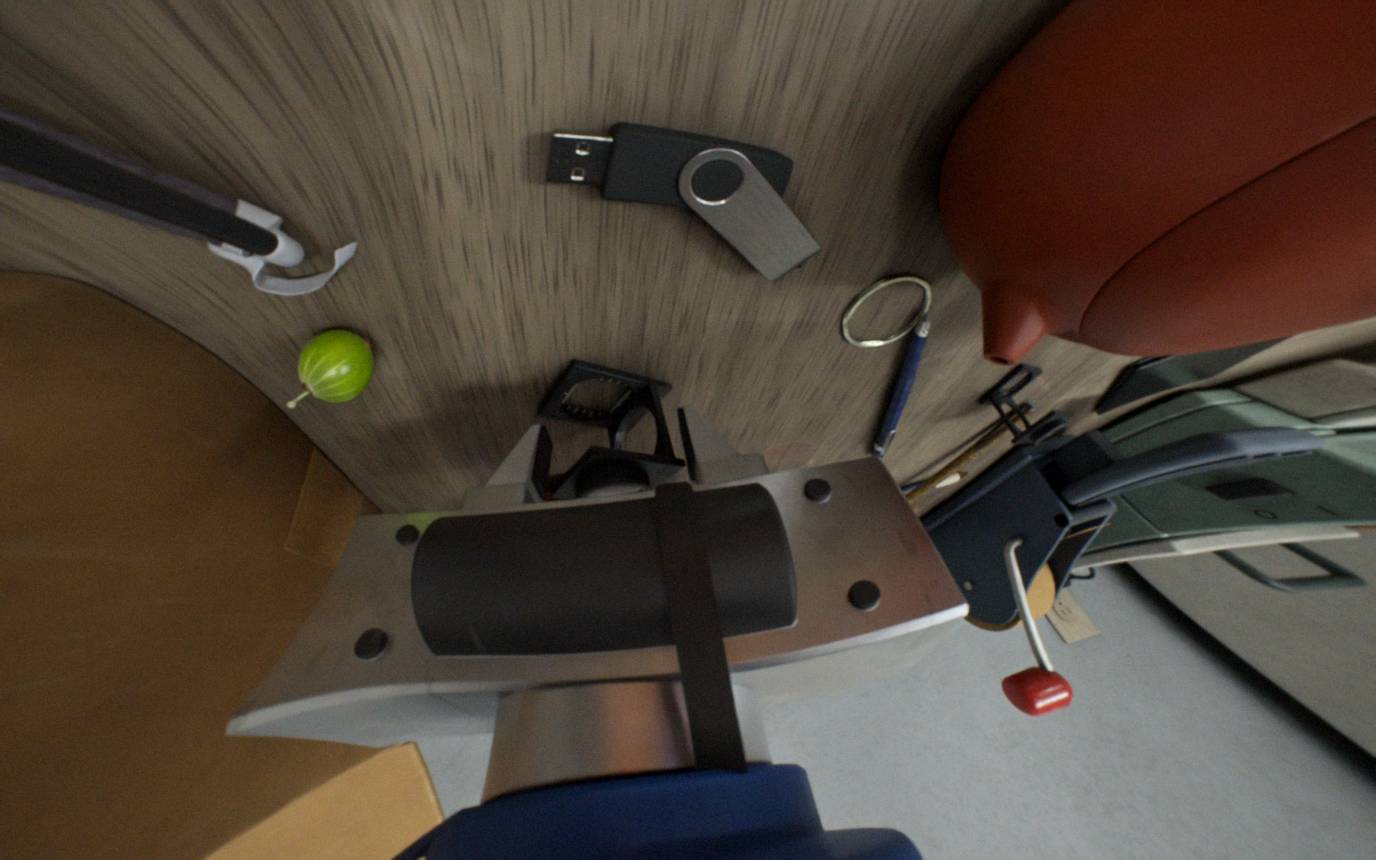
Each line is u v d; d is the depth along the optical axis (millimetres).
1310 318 67
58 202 72
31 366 75
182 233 66
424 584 67
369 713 68
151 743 89
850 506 92
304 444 136
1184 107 57
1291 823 438
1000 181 76
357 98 65
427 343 120
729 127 88
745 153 85
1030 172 70
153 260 80
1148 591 574
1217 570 495
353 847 189
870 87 82
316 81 62
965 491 415
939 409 237
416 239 92
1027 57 71
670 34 68
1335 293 61
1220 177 56
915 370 178
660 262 117
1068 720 446
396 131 71
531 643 67
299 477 131
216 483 98
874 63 78
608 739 53
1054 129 65
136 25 58
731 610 68
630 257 114
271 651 110
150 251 79
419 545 73
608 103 78
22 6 57
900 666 86
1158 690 486
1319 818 446
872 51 76
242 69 61
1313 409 314
